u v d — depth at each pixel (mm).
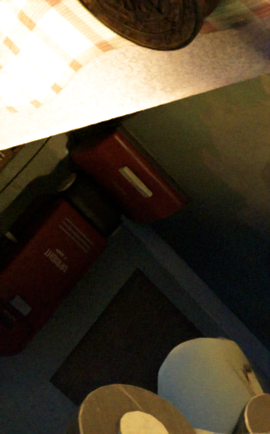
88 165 2669
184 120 2309
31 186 2811
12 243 2638
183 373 143
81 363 2881
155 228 3016
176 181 2613
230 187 2442
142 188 2575
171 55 370
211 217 2669
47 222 2583
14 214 2781
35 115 510
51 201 2695
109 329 2934
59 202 2624
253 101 2039
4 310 2519
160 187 2586
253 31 323
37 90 479
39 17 414
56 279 2582
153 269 3030
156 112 2369
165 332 3041
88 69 425
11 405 2767
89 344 2896
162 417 97
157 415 97
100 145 2551
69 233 2611
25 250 2544
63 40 416
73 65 430
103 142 2543
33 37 433
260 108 2044
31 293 2543
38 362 2814
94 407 94
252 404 137
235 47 338
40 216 2659
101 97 440
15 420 2773
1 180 2761
